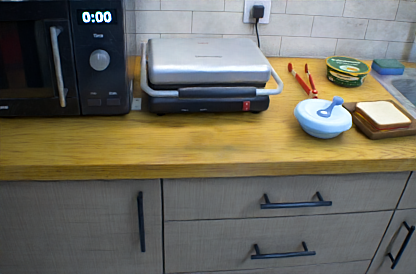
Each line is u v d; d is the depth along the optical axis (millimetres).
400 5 1264
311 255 984
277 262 1053
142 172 807
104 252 966
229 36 1276
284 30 1282
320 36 1305
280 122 964
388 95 1132
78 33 811
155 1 1189
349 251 1063
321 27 1287
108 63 842
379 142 910
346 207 961
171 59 931
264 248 1014
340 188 922
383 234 1047
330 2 1241
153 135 887
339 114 918
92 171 794
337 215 974
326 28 1290
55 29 761
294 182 896
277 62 1290
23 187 829
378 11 1271
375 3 1254
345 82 1146
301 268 1081
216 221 941
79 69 856
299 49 1325
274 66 1259
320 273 1105
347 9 1259
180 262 1013
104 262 987
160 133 896
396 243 1069
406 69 1314
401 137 935
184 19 1231
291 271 1083
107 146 843
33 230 903
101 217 899
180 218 923
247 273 1067
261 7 1199
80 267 990
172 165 805
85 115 947
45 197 850
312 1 1234
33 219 884
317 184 907
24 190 834
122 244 955
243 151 852
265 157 838
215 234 966
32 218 882
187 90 833
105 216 898
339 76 1143
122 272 1015
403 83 1247
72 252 956
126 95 904
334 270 1105
